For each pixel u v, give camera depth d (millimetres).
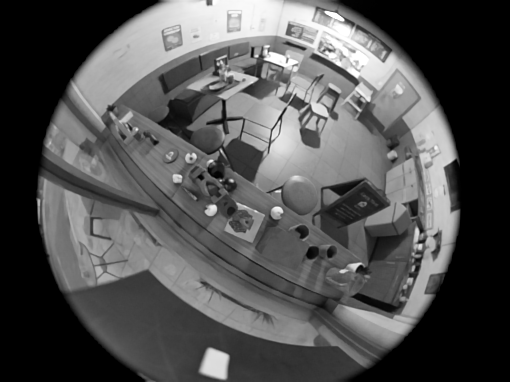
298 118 2058
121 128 549
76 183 124
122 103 841
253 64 1834
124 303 55
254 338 115
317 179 1778
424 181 918
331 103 2368
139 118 757
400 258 852
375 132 2383
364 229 1650
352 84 1961
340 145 2007
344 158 1940
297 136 1940
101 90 430
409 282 518
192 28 641
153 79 989
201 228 608
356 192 996
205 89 1127
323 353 83
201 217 620
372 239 1616
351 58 1974
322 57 1801
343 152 1973
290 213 658
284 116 2035
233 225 593
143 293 89
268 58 1514
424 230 697
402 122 1509
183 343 58
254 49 1791
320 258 608
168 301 108
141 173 648
